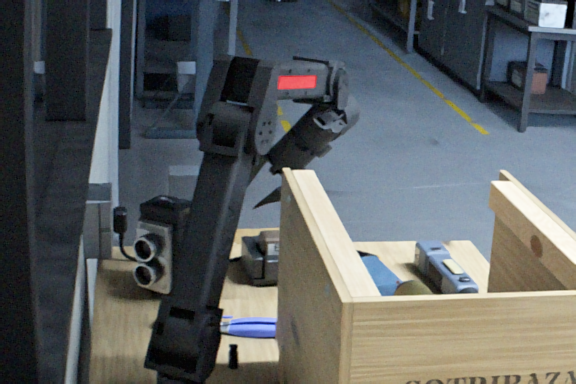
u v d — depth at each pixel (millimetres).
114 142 3949
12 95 815
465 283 1688
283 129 6020
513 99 6807
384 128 6315
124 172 4932
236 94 1262
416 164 5662
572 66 7325
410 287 1236
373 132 6194
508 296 1017
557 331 1054
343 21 10150
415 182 5349
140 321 1497
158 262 1550
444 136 6307
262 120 1236
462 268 1751
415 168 5587
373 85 7449
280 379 1376
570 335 1061
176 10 7776
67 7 1725
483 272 1863
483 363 1036
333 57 8295
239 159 1233
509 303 1020
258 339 1499
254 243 1718
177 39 7267
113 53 3815
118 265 1677
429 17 8323
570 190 5567
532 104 6733
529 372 1060
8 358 899
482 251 4528
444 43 8072
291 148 1504
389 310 974
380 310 971
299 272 1192
